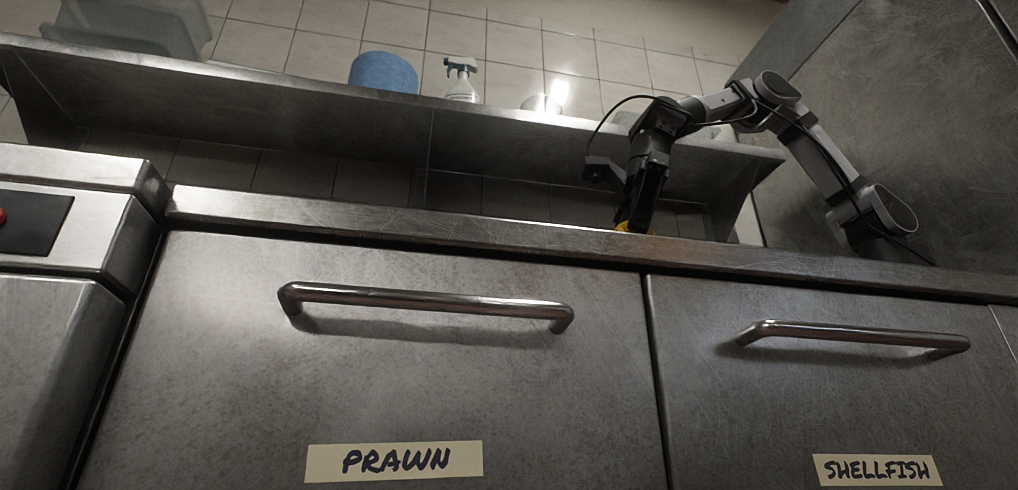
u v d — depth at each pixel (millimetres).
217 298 463
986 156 959
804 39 1455
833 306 607
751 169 1388
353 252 511
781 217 1484
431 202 1386
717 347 548
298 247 501
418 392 462
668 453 490
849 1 1309
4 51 1044
